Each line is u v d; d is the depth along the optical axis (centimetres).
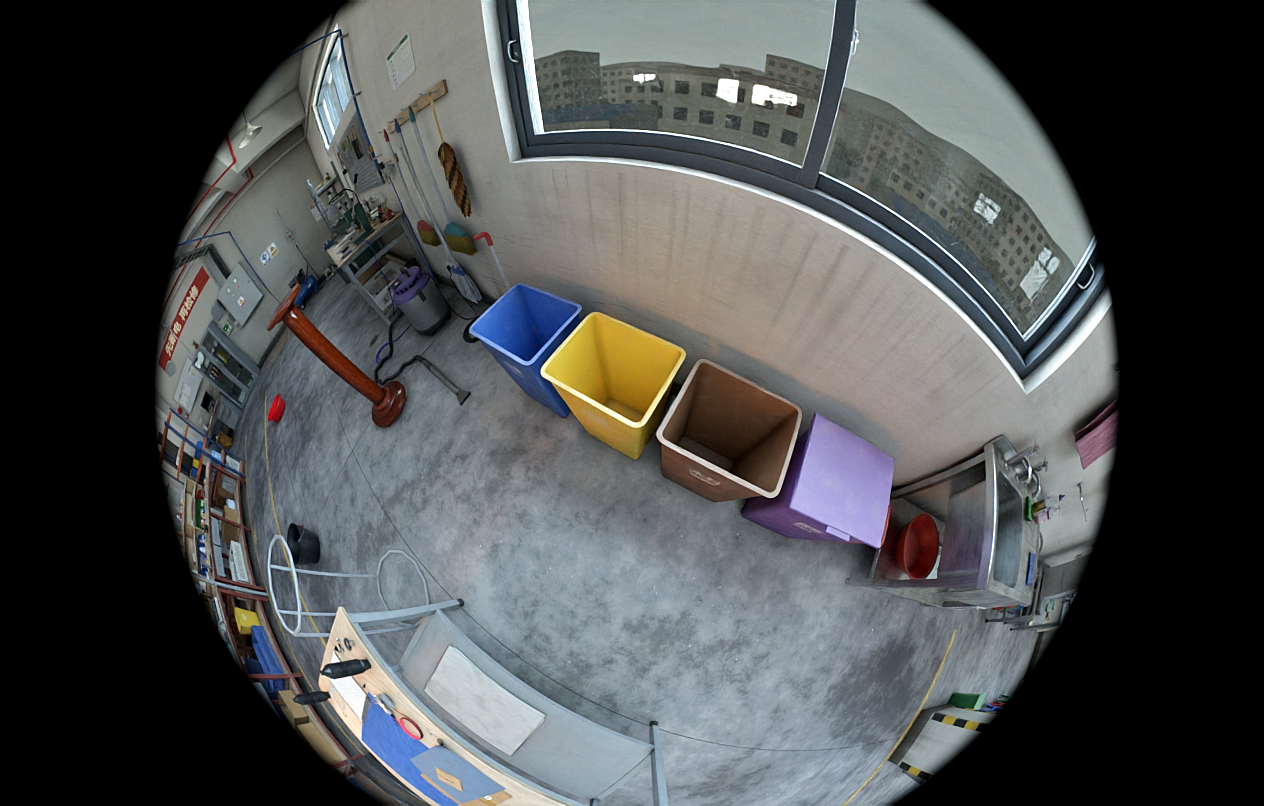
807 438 75.2
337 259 117.2
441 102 50.8
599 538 112.9
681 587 101.2
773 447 87.4
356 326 193.5
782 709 59.6
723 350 101.7
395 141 74.3
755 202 52.7
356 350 175.3
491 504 118.8
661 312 103.7
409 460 127.4
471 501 118.8
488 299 181.4
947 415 53.5
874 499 61.8
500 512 117.1
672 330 108.7
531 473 127.6
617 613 95.4
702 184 55.8
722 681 74.8
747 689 70.5
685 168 57.8
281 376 167.0
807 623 85.3
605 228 83.2
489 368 159.2
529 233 102.6
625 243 84.8
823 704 55.0
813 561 101.7
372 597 80.5
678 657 83.5
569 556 108.4
